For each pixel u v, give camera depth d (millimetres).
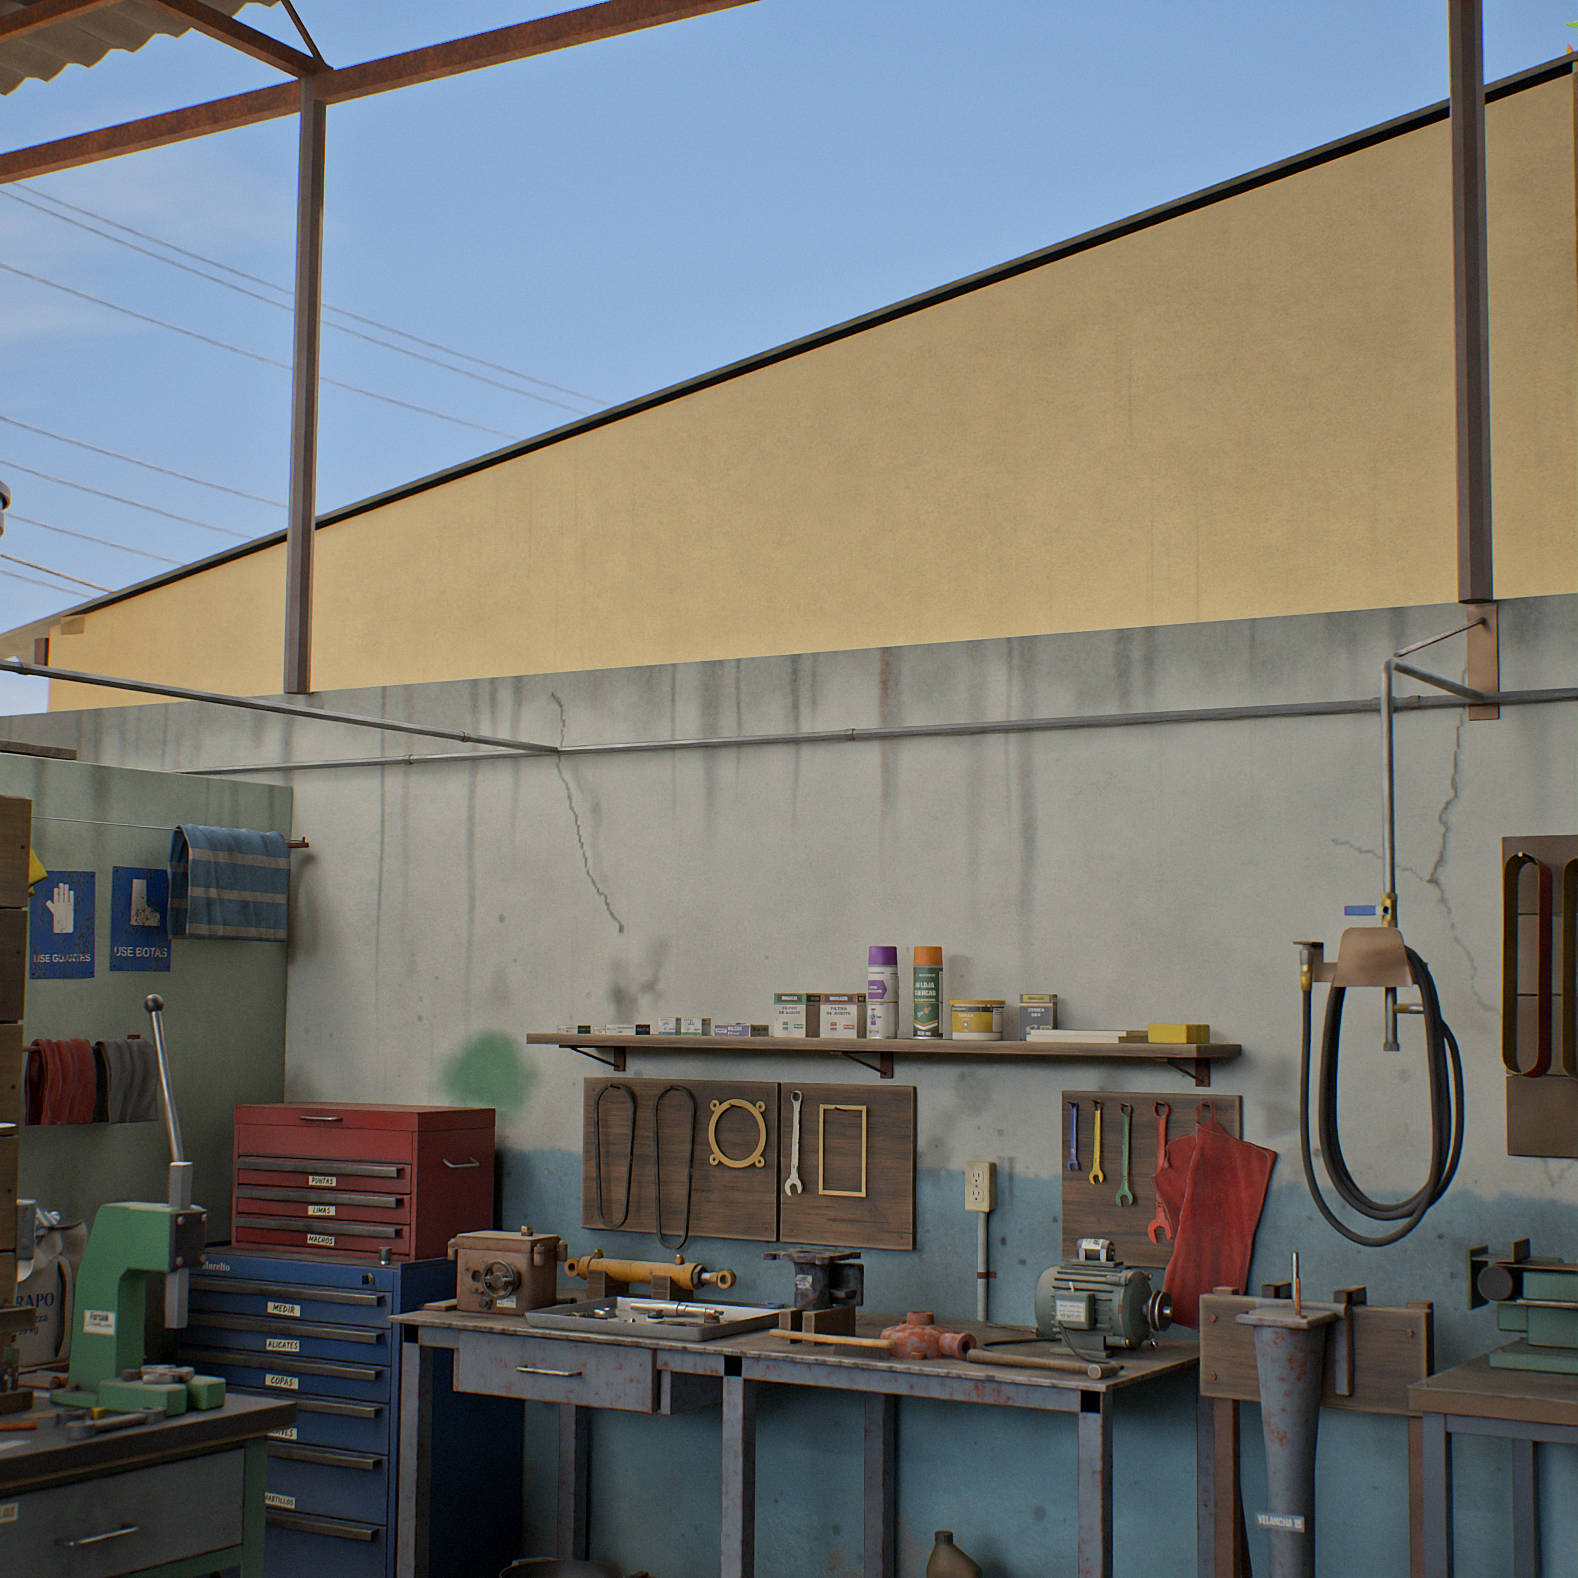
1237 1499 4667
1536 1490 4610
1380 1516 4801
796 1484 5489
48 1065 5565
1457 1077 4168
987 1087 5325
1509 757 4794
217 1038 6183
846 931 5542
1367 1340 4496
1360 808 4942
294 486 6430
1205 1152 4984
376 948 6260
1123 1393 5102
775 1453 5524
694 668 5820
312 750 6432
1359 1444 4835
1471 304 4827
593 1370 4990
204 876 6004
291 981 6402
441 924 6156
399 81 6388
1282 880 5015
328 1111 5825
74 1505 3618
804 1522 5471
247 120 6681
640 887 5848
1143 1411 5075
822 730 5620
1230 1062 5040
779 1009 5417
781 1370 4774
